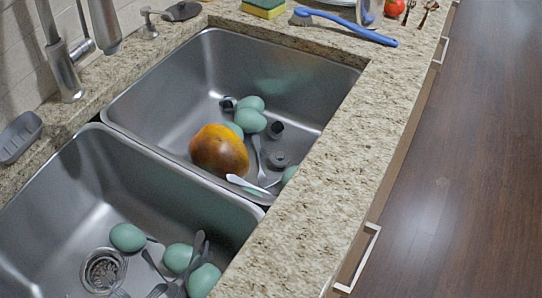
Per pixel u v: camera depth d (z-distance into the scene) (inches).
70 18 24.98
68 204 25.90
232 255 26.47
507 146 71.76
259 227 18.34
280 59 33.75
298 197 19.65
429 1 36.77
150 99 31.64
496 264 52.54
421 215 60.42
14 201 20.50
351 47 29.95
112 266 27.05
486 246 55.20
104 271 25.61
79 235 27.24
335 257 17.16
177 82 34.30
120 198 30.22
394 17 34.28
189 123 36.99
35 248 23.20
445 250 55.35
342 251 17.38
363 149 22.05
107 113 26.65
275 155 32.50
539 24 120.34
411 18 34.37
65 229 26.13
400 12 33.14
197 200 23.63
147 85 30.64
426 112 78.96
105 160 27.86
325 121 35.87
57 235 25.36
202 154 29.04
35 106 24.73
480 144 72.18
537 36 111.85
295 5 35.40
